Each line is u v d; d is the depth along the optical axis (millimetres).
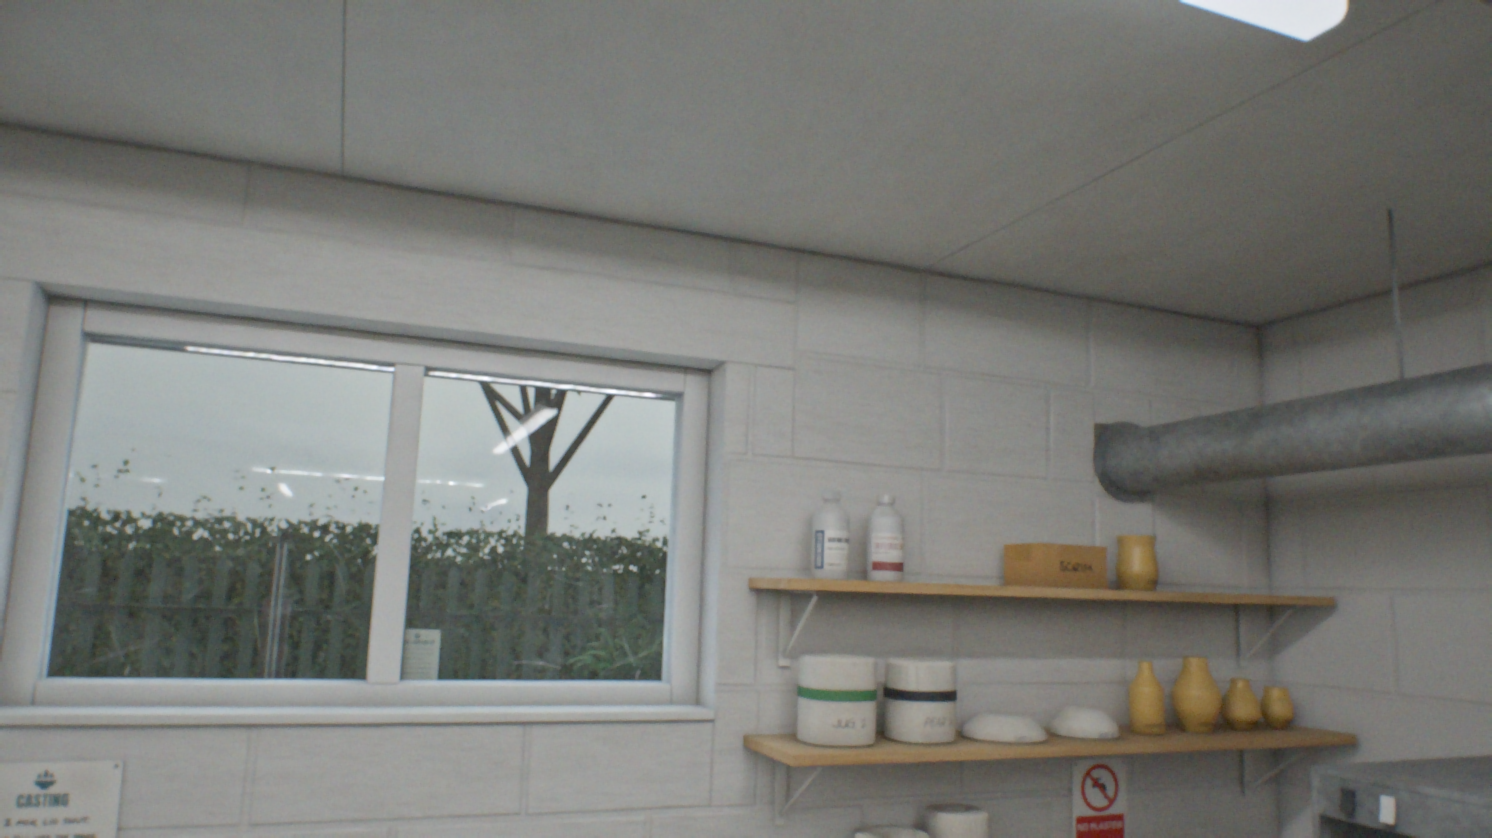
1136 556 2227
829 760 1785
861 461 2158
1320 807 1644
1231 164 1669
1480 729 2029
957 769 2147
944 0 1239
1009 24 1286
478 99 1536
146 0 1287
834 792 2037
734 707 1985
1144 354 2481
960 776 2148
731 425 2061
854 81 1445
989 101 1489
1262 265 2161
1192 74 1390
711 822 1938
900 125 1577
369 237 1853
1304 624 2432
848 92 1478
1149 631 2376
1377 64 1341
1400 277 2204
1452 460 2133
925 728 1926
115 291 1698
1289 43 1301
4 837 1530
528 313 1941
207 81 1500
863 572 2128
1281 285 2292
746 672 2003
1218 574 2474
